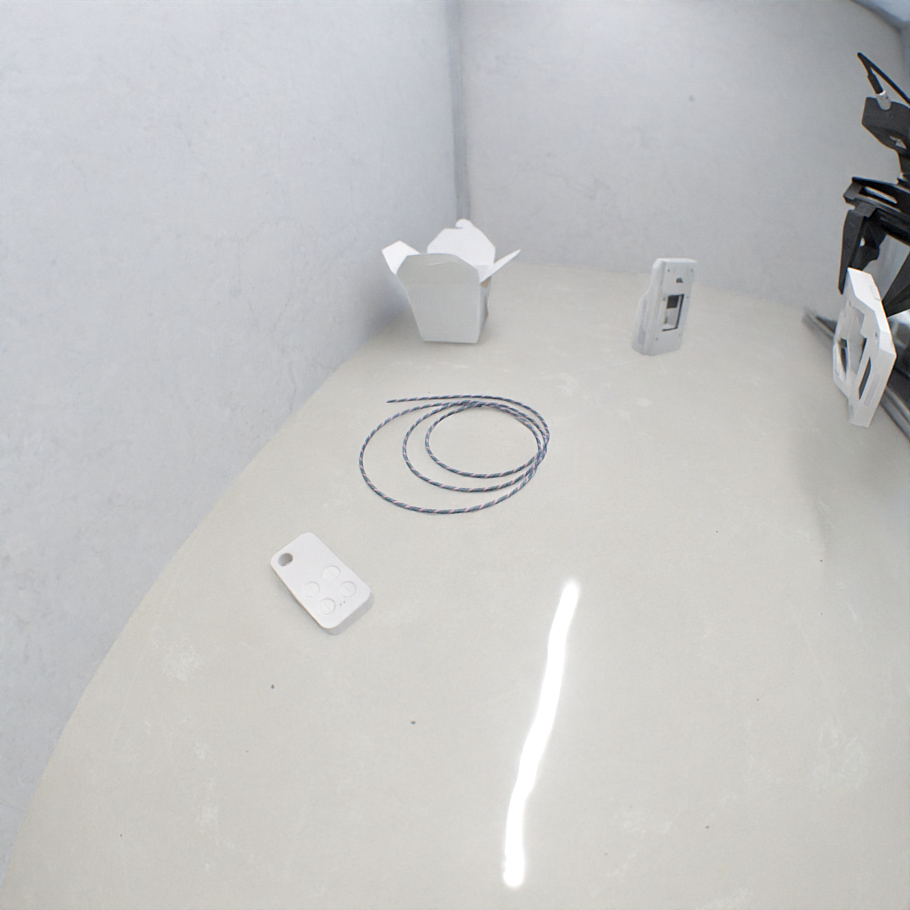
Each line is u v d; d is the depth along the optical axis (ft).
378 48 1.163
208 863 0.310
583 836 0.391
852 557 0.692
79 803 0.300
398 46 1.296
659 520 0.881
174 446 0.827
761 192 1.918
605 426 1.178
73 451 0.542
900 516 0.746
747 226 2.126
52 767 0.332
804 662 0.534
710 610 0.679
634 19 1.390
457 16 1.658
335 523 0.930
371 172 1.459
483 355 1.577
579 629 0.691
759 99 1.463
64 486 0.523
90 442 0.584
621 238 2.539
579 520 0.903
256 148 0.830
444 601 0.760
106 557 0.630
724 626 0.645
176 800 0.390
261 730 0.536
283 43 0.713
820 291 2.160
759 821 0.327
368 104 1.266
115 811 0.325
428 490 1.006
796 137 1.519
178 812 0.373
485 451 1.114
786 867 0.234
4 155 0.207
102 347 0.580
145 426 0.731
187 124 0.582
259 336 1.080
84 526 0.574
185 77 0.499
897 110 0.248
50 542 0.485
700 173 2.019
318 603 0.722
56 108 0.256
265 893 0.293
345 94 1.104
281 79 0.788
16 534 0.404
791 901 0.172
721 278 2.457
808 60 1.047
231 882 0.293
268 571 0.819
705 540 0.819
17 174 0.255
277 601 0.758
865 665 0.473
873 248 0.634
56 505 0.504
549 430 1.175
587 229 2.574
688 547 0.810
